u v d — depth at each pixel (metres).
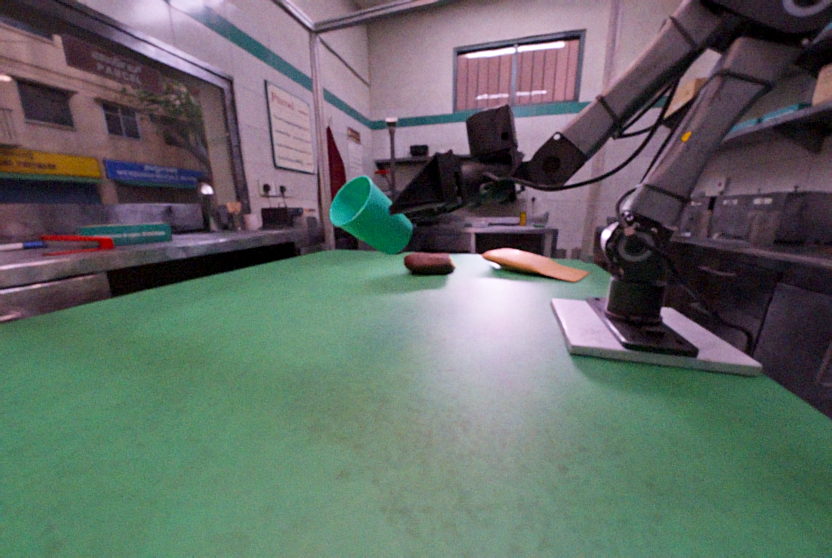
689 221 1.881
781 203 1.246
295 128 1.917
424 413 0.244
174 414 0.243
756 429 0.217
